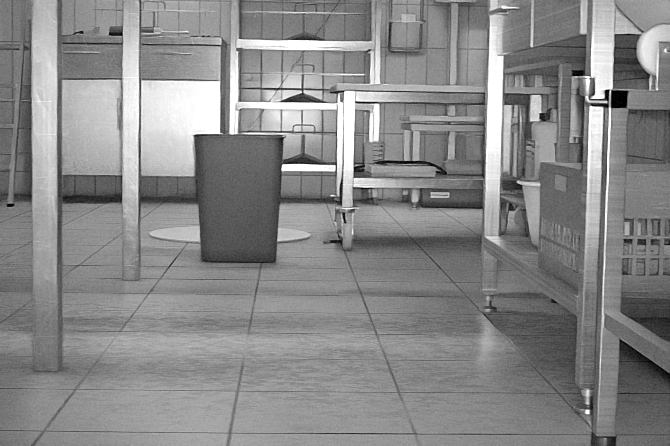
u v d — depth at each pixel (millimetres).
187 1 7114
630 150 4017
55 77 2374
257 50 7154
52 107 2380
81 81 6595
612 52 2098
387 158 7238
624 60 3350
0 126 6463
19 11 7085
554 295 2366
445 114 7226
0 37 7095
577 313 2175
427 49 7188
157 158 6647
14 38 7098
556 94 7238
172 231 5120
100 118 6617
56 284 2412
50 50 2369
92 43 6600
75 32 6899
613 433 1887
